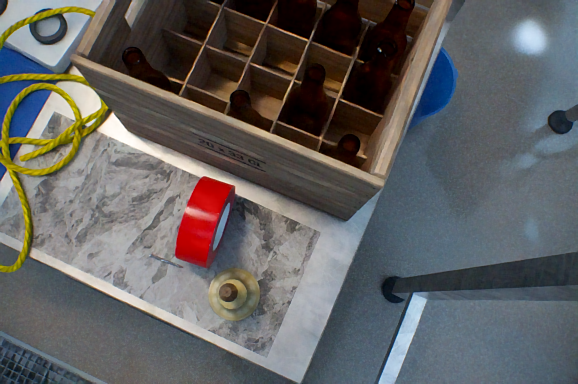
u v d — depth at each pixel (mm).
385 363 1387
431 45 632
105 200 848
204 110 603
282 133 816
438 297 1293
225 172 866
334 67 850
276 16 852
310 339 821
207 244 722
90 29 616
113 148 865
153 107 661
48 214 839
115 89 651
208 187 743
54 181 850
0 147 851
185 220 718
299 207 861
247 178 848
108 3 624
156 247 837
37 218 837
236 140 654
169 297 823
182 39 804
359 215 863
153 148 869
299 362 814
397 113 616
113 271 827
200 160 861
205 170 866
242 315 813
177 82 783
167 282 827
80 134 850
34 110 870
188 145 790
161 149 869
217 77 887
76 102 878
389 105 750
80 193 848
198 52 828
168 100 606
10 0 905
